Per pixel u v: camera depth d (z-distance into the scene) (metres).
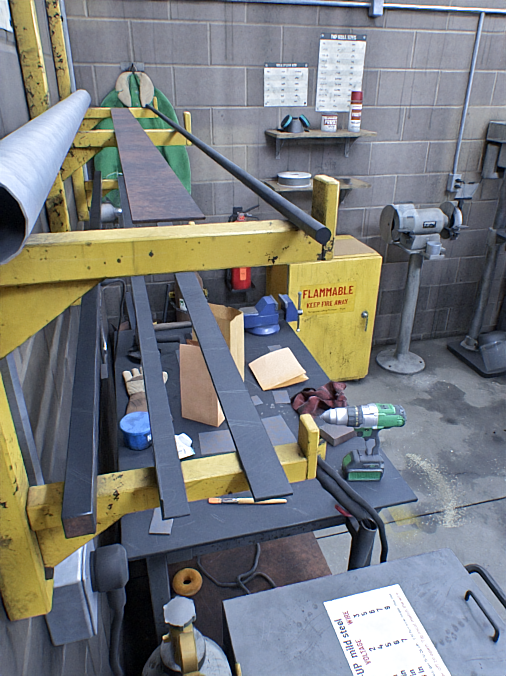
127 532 1.232
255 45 2.779
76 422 0.528
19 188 0.317
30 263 0.363
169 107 2.721
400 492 1.361
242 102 2.891
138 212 0.432
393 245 3.564
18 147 0.402
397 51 2.989
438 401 3.264
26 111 0.980
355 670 1.035
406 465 2.723
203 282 3.315
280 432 1.579
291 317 2.195
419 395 3.324
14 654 0.516
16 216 0.421
